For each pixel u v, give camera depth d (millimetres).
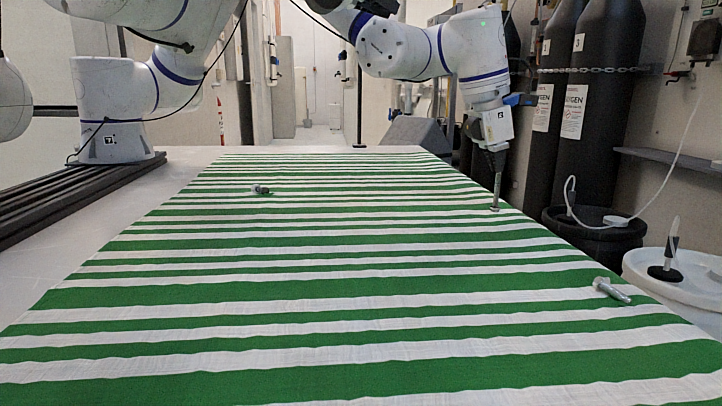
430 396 393
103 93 1162
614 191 1794
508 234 814
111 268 647
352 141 6197
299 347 463
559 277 636
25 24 2047
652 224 1588
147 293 571
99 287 579
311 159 1558
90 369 423
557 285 613
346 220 885
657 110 1540
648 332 495
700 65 1362
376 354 453
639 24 1488
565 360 447
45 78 2123
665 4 1512
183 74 1272
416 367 433
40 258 682
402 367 432
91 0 384
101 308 535
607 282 589
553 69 1794
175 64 1256
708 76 1334
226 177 1254
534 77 2371
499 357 451
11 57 2081
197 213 915
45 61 2101
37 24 2052
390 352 456
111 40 1987
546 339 484
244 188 1131
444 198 1062
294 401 385
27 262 666
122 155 1205
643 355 457
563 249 735
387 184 1198
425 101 7753
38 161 2203
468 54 817
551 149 1866
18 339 469
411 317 525
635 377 423
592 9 1532
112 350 453
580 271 648
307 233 806
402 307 547
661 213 1545
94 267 649
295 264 670
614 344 476
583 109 1597
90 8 388
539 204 1951
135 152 1230
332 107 9296
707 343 470
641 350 466
